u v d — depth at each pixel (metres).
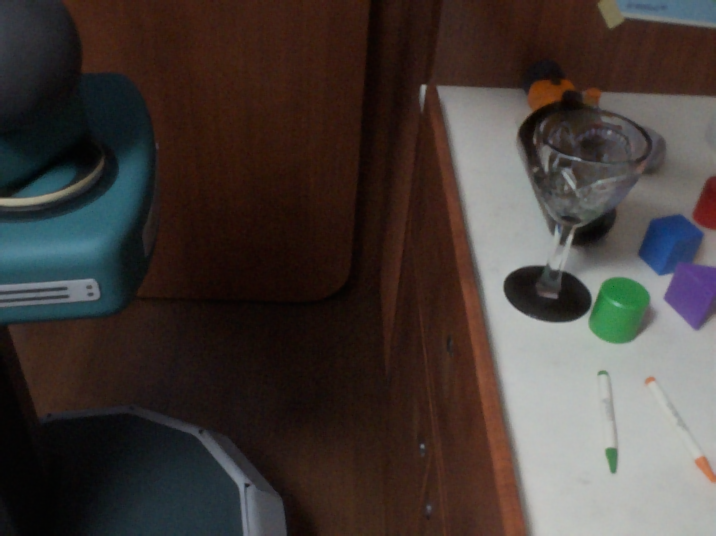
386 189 1.530
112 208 0.608
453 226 0.680
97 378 1.554
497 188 0.773
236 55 1.347
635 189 0.781
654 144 0.769
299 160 1.487
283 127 1.440
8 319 0.603
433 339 0.841
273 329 1.680
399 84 1.332
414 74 1.101
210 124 1.437
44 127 0.625
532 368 0.586
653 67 0.925
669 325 0.629
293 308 1.734
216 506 1.045
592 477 0.513
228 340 1.649
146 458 1.100
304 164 1.492
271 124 1.436
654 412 0.558
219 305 1.732
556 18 0.886
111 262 0.588
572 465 0.520
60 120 0.639
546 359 0.594
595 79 0.935
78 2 1.289
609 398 0.556
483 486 0.515
